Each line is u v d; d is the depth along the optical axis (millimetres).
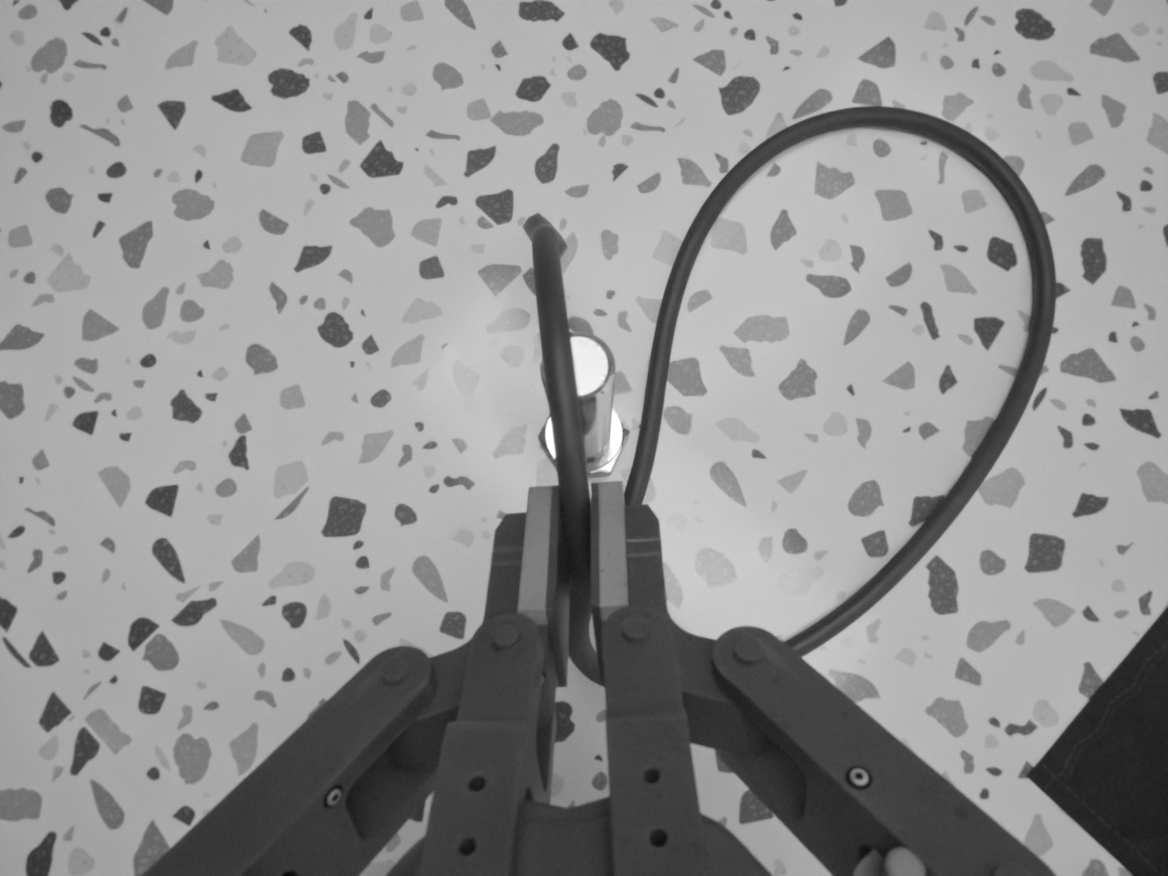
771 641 146
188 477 271
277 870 128
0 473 272
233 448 272
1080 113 289
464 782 124
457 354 277
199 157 290
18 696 260
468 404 274
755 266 281
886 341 276
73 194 288
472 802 122
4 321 281
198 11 300
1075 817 249
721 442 271
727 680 141
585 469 179
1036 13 296
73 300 282
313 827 132
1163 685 255
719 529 266
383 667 147
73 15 300
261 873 125
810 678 139
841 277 280
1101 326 276
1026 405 266
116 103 294
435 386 275
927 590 262
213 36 298
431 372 276
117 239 285
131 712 258
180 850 125
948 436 270
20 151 291
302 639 262
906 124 284
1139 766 251
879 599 257
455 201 286
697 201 285
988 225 282
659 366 269
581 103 292
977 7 296
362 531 267
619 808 119
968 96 290
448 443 272
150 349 278
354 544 266
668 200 285
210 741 257
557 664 166
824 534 265
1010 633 259
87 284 282
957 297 278
